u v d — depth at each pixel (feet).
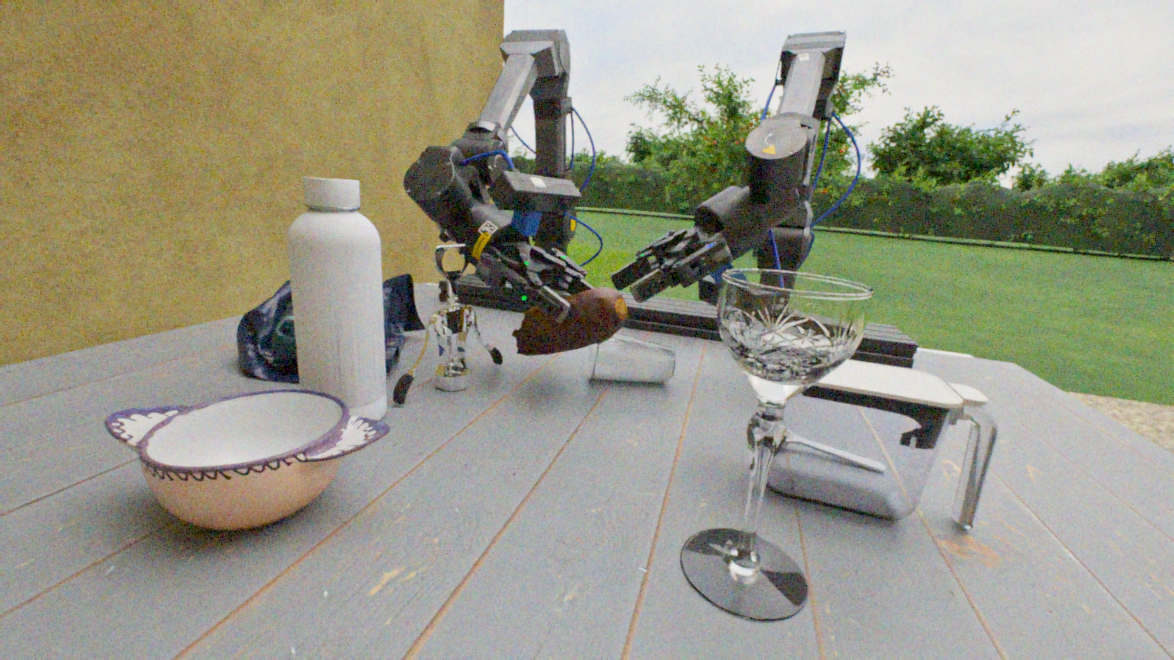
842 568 1.019
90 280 3.151
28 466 1.166
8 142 2.712
